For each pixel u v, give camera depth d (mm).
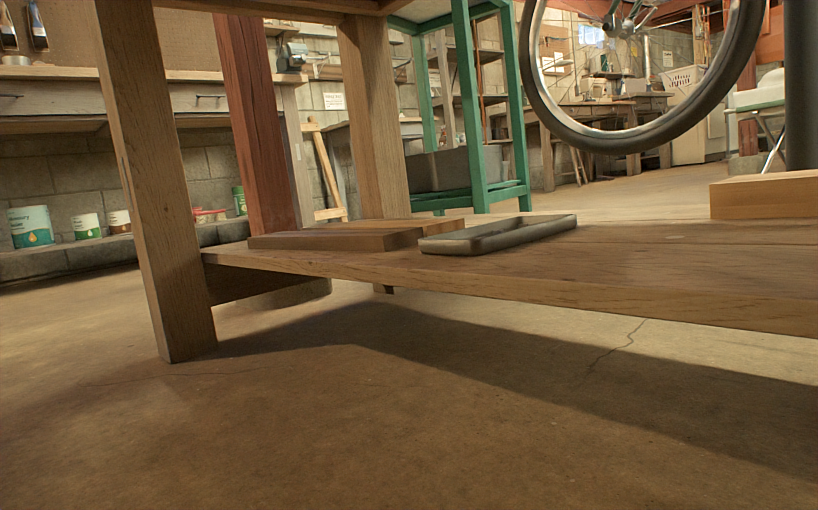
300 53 2623
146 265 859
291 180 2833
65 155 2657
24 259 2561
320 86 3595
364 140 1139
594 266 349
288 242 727
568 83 5527
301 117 3509
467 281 388
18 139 2443
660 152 5916
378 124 1123
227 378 756
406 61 4082
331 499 424
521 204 1413
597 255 386
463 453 467
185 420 625
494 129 4372
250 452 523
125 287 1917
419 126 3690
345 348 824
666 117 1285
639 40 6486
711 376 554
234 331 1031
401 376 673
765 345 616
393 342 822
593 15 5796
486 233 575
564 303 324
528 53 1555
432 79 4263
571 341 718
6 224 2511
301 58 2597
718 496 366
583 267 350
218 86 2513
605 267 341
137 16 814
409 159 1293
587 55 5744
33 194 2575
